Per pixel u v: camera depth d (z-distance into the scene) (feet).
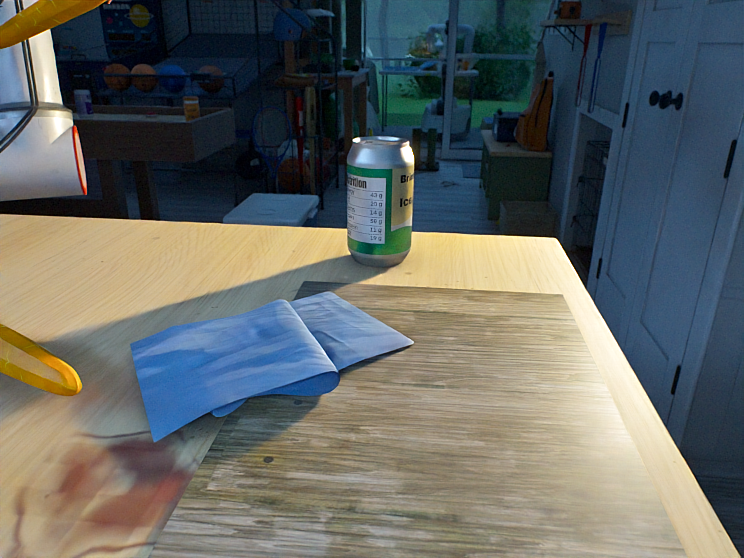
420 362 1.354
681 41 5.995
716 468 5.489
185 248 2.092
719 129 5.163
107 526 0.904
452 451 1.064
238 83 13.947
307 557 0.844
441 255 2.053
